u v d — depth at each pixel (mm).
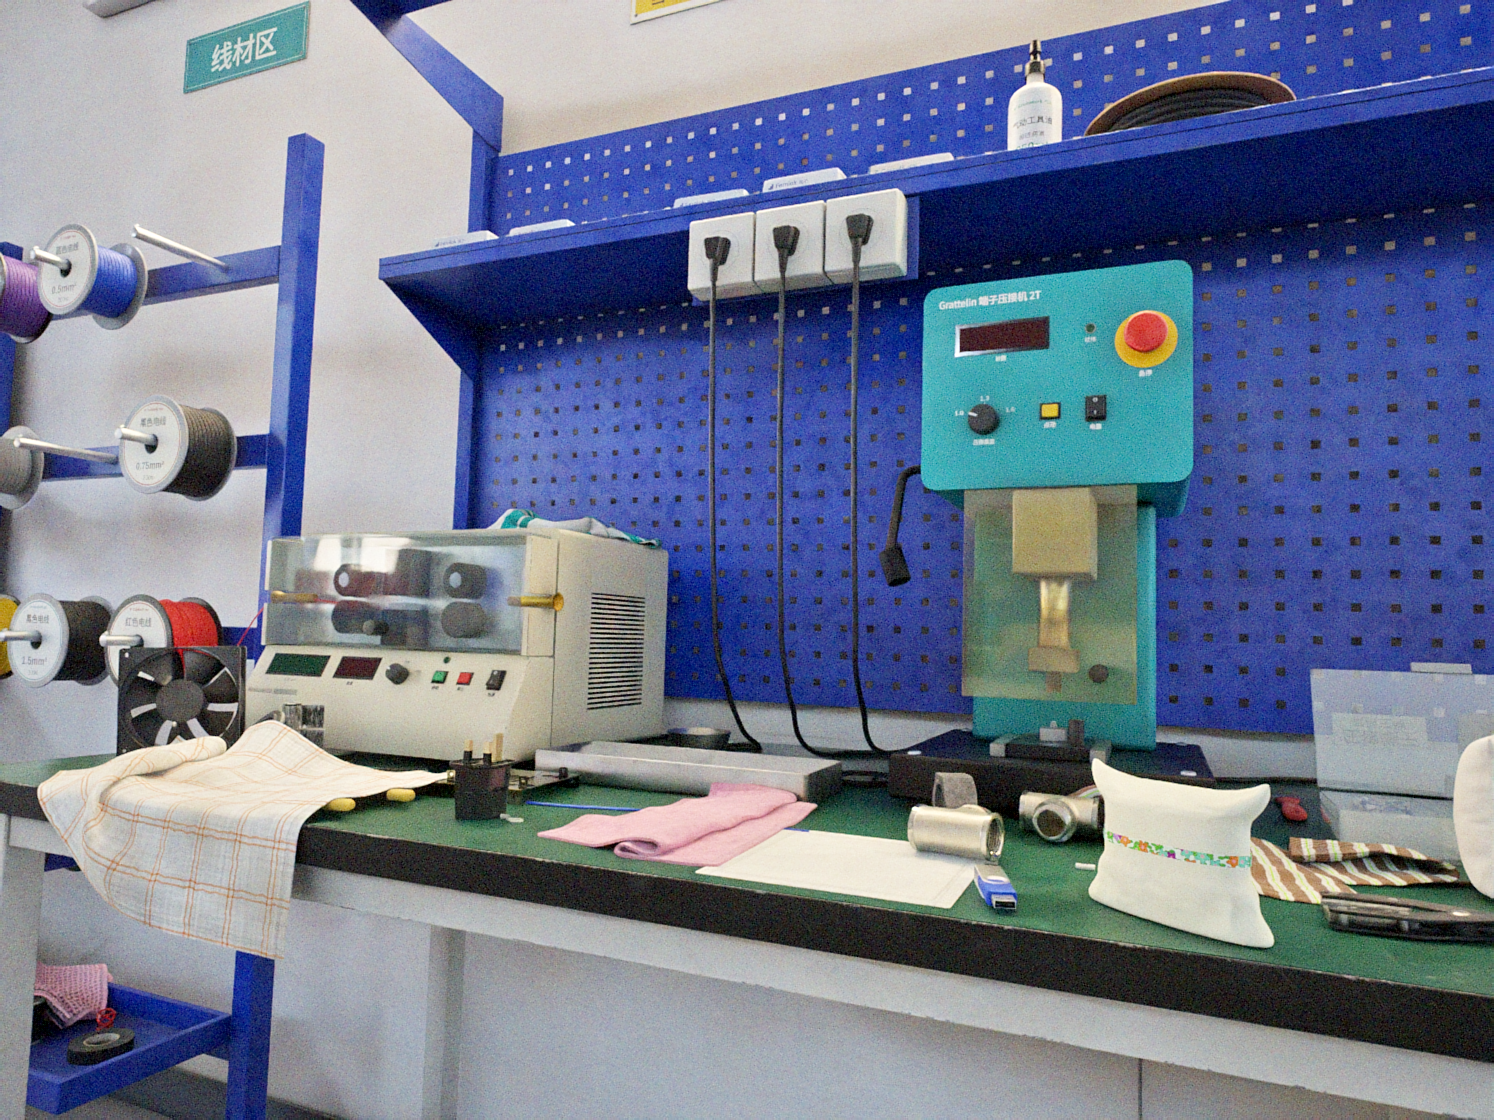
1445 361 1064
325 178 1854
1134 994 489
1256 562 1124
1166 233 1163
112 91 2143
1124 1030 521
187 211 2010
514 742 1000
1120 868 548
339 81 1858
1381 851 649
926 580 1279
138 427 1435
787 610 1355
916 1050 1283
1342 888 612
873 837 739
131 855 783
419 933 1628
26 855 935
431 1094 1484
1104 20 1285
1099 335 870
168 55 2074
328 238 1838
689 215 1192
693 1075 1409
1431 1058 466
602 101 1605
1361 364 1096
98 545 2045
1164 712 1151
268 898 726
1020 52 1281
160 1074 1840
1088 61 1245
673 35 1558
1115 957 494
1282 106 933
